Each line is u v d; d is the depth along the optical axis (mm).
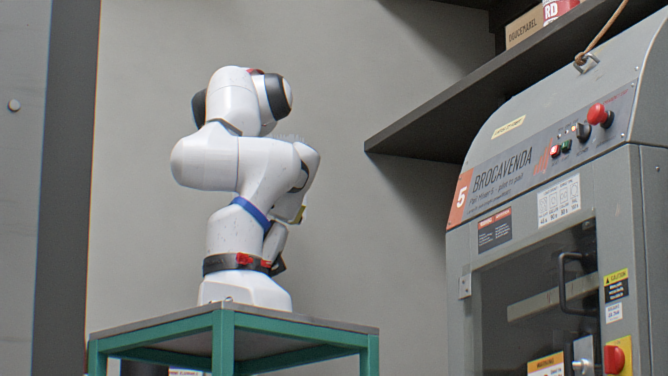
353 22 4705
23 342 1514
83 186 1617
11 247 1539
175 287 4210
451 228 3581
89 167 1627
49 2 1637
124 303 4134
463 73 4816
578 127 3196
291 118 4518
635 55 3178
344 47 4666
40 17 1627
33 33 1618
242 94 3588
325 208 4477
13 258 1536
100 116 4269
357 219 4509
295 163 3456
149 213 4244
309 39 4623
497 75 4052
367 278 4465
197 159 3406
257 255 3377
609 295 3017
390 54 4726
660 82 3127
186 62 4430
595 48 3526
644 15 3722
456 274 3526
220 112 3529
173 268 4224
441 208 4639
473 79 4102
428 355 4472
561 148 3247
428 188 4641
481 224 3469
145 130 4313
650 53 3138
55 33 1656
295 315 3197
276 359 3487
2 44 1600
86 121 1641
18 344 1511
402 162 4630
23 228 1550
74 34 1665
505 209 3393
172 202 4282
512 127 3532
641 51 3164
